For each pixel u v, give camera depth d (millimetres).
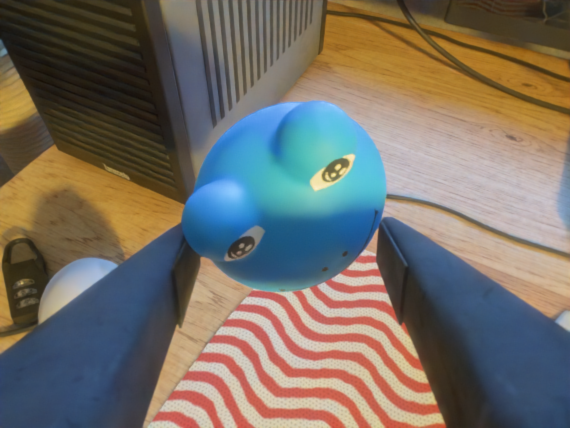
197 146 340
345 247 133
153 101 290
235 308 321
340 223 128
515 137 433
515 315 97
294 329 310
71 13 267
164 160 335
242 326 311
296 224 125
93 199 386
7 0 286
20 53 325
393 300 135
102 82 302
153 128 312
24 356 88
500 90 471
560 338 89
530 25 321
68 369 84
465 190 391
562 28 312
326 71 503
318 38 486
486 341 89
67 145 394
